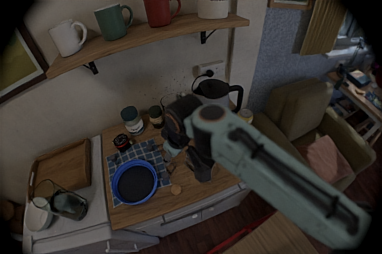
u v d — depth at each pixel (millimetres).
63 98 590
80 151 722
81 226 511
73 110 652
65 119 665
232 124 169
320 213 106
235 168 170
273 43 780
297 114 910
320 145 1006
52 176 641
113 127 787
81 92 611
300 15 679
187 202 541
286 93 947
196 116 181
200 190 564
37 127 619
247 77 887
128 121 660
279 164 134
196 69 756
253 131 162
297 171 132
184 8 520
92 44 424
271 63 893
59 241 472
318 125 1150
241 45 709
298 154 893
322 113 1052
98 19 356
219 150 172
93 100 664
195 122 176
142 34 412
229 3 552
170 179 599
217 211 1073
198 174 275
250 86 955
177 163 638
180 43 628
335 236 98
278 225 559
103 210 552
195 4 520
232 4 558
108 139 741
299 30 758
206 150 190
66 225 510
